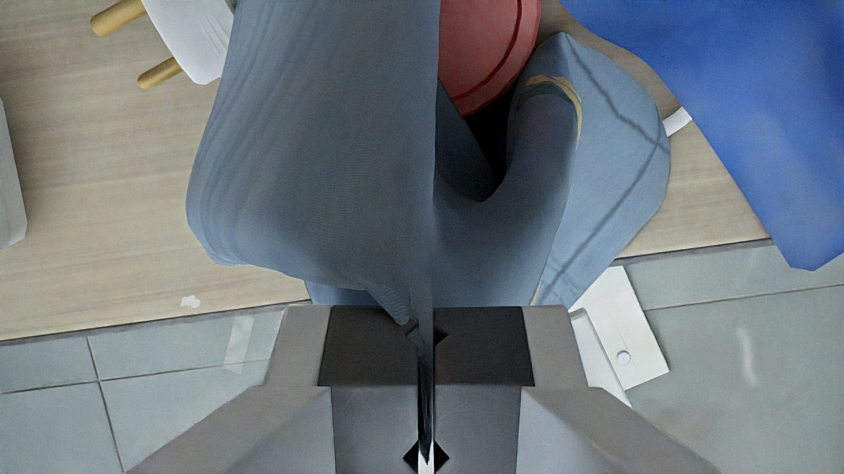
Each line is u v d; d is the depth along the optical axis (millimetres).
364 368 85
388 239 99
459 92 240
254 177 128
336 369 85
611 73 284
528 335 90
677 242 324
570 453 77
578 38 306
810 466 1285
